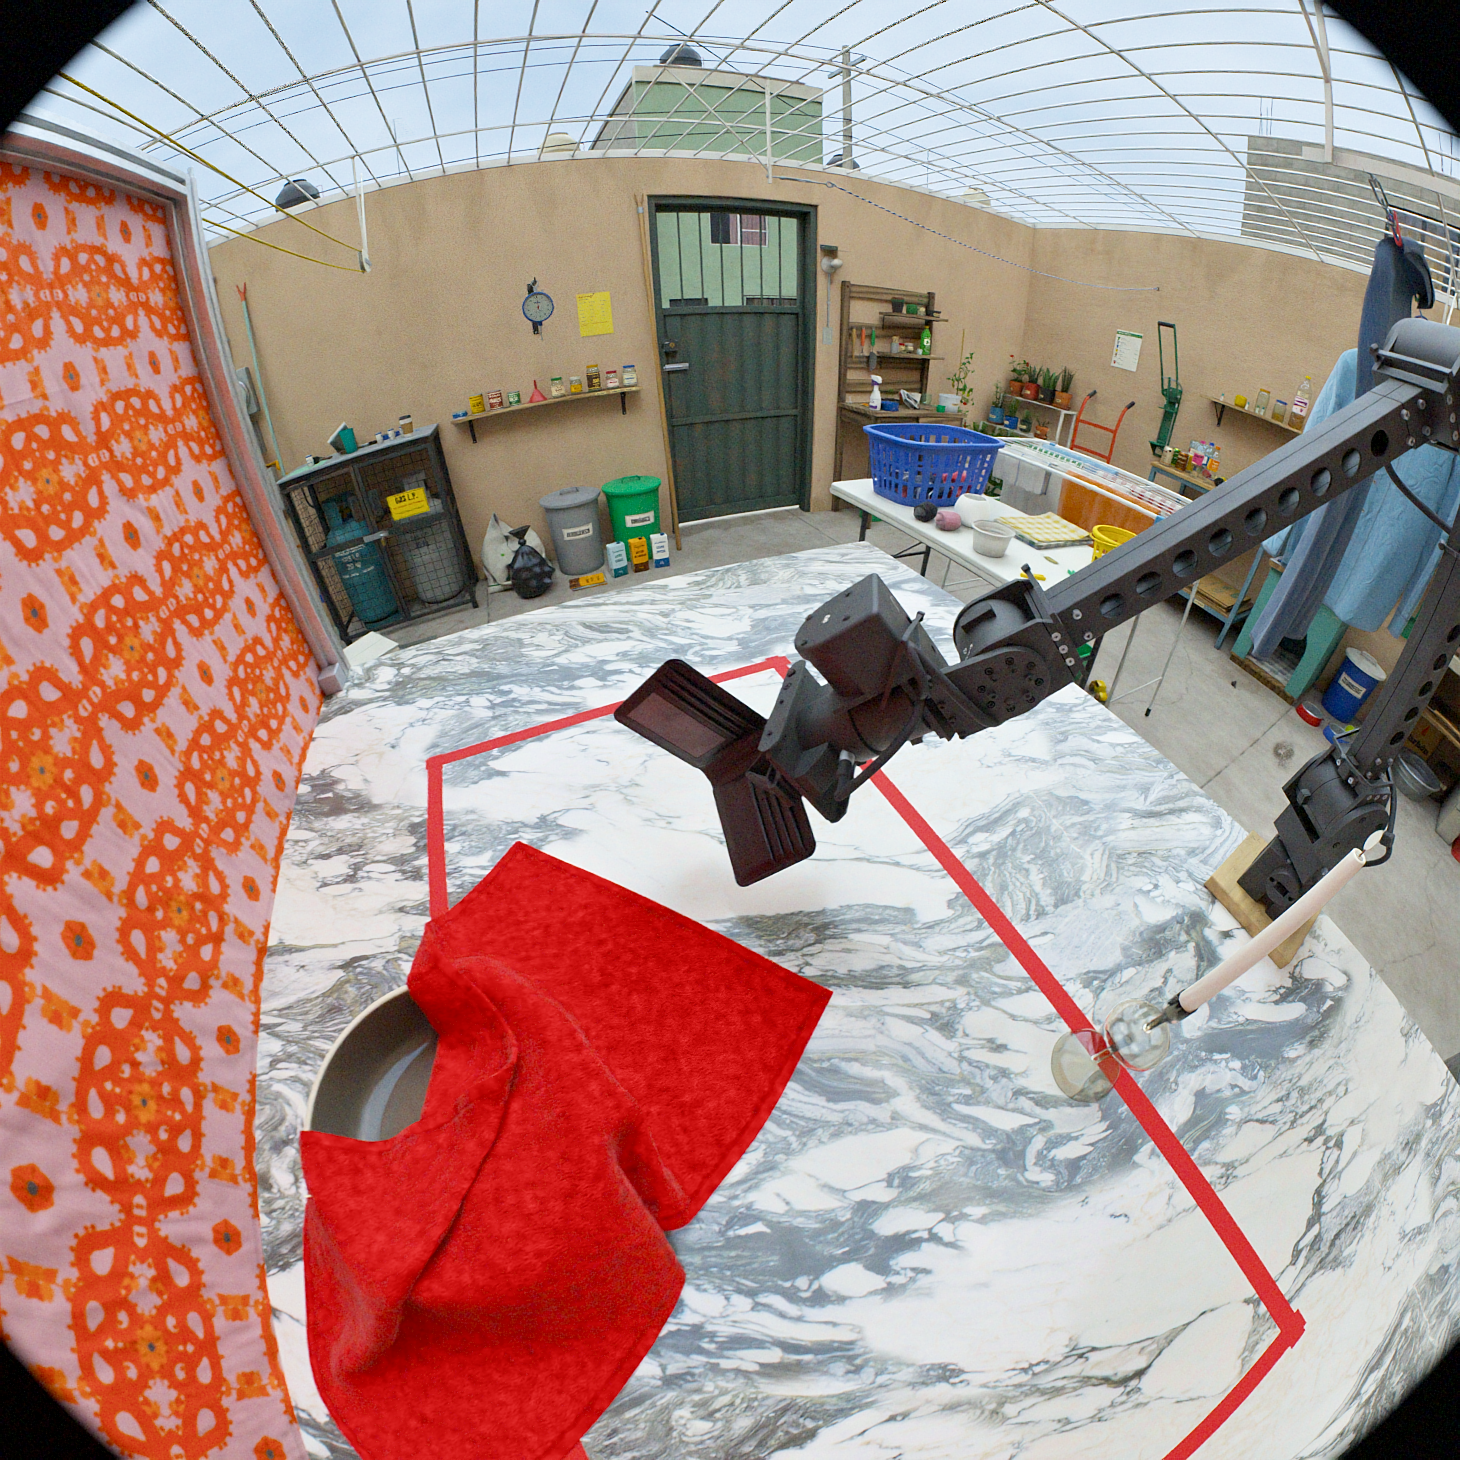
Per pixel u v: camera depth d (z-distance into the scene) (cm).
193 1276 14.4
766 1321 23.4
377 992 41.5
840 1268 26.0
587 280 223.9
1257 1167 23.8
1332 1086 26.0
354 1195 23.3
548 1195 25.0
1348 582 88.4
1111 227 213.9
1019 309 311.0
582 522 282.9
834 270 260.2
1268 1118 26.5
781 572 101.8
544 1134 28.4
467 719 71.3
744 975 43.6
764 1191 30.6
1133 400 269.9
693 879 51.5
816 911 48.4
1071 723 66.6
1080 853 50.9
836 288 269.3
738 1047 38.8
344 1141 26.6
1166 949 41.2
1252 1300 15.6
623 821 57.2
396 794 60.7
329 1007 39.8
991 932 45.3
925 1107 34.4
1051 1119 32.0
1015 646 29.4
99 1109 15.5
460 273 196.4
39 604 20.4
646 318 249.3
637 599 95.3
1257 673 214.6
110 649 29.1
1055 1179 28.4
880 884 50.2
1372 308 34.5
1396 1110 20.8
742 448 335.5
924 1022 39.6
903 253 262.6
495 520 284.4
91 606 26.7
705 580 100.0
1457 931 89.1
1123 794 56.5
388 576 246.7
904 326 297.2
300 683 69.4
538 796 60.2
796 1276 25.8
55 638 22.2
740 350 290.0
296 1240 23.6
